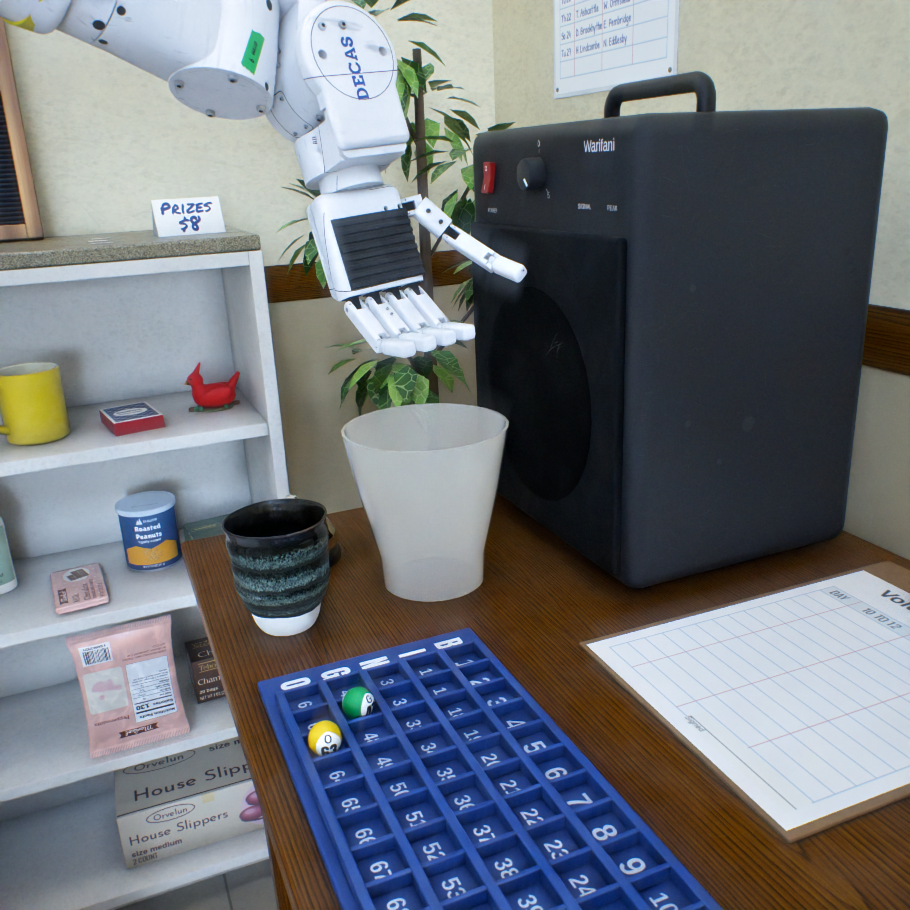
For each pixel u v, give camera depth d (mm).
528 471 843
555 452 785
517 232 784
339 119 649
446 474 691
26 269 1030
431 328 703
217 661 682
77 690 1433
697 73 709
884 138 694
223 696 1395
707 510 730
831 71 842
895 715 569
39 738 1314
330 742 537
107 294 1314
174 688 1276
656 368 668
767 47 912
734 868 458
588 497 745
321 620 728
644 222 631
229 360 1414
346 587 783
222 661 674
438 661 641
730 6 950
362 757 531
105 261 1062
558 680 629
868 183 699
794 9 871
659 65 1073
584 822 483
